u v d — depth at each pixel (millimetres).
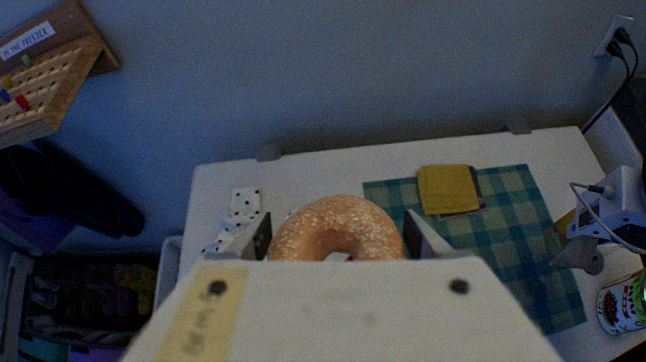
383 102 623
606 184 225
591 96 636
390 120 677
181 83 527
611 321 347
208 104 582
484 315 69
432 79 574
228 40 462
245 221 492
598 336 365
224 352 61
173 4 395
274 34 462
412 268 92
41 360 761
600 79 583
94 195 737
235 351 62
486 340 61
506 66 551
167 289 1080
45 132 316
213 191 572
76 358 761
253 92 567
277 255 157
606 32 461
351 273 91
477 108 660
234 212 541
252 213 537
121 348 863
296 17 440
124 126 607
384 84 578
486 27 471
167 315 72
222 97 570
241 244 131
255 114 622
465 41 497
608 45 480
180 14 410
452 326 67
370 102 620
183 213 1020
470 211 499
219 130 655
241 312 74
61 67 352
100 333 941
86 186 711
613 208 206
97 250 1319
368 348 62
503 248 467
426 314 72
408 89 595
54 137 601
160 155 713
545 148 566
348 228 159
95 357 779
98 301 1230
